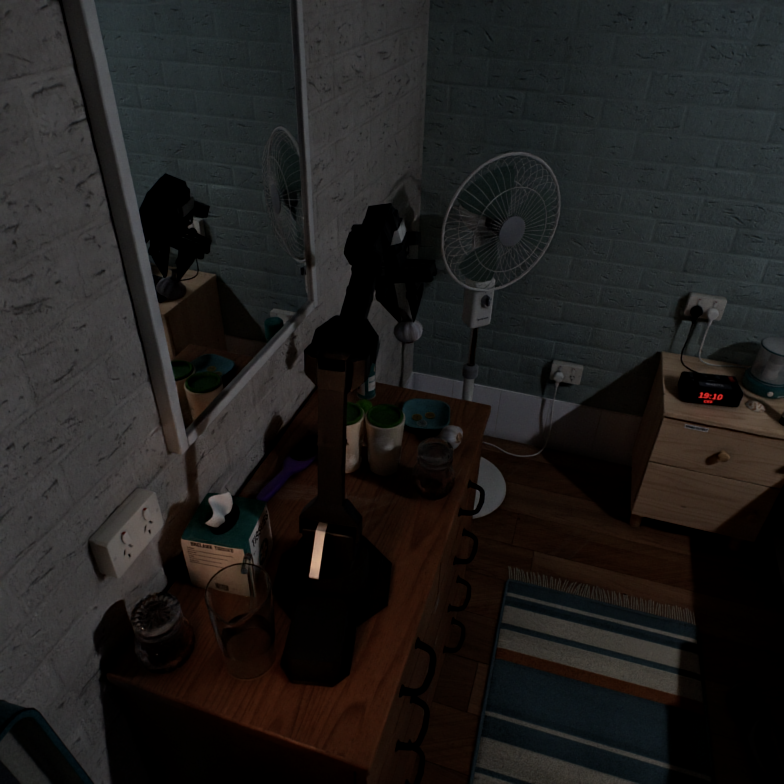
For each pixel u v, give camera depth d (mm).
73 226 775
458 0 1925
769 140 1874
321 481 1024
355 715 954
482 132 2112
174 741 1084
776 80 1791
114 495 952
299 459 1382
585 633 1995
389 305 1239
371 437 1319
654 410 2234
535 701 1814
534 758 1688
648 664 1914
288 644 986
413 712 1350
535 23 1896
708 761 1694
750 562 2248
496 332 2503
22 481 778
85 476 884
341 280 1693
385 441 1311
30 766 836
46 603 860
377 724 944
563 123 2022
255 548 1103
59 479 839
